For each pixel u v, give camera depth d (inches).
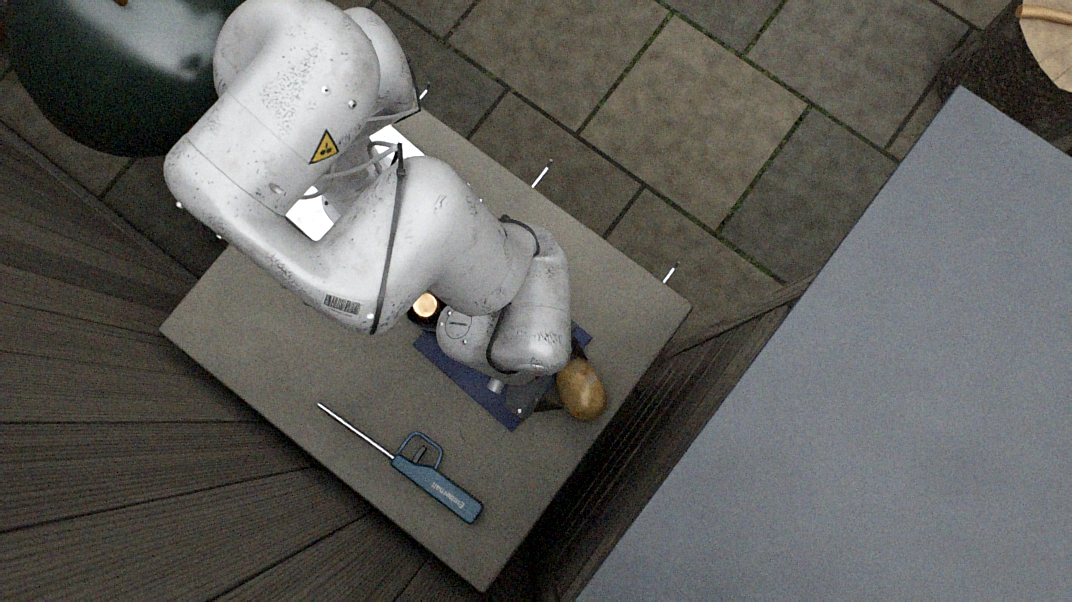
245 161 18.90
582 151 77.94
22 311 32.13
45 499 20.17
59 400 26.44
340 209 38.95
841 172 77.23
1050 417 22.08
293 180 19.76
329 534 34.01
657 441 44.21
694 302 75.07
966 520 22.10
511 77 79.51
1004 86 68.79
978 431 22.24
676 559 22.79
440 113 78.87
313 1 19.43
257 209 19.49
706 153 77.78
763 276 75.45
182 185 18.85
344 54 19.14
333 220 41.30
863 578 22.26
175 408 34.52
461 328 30.82
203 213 19.06
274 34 19.41
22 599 16.04
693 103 78.76
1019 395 22.21
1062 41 64.29
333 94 19.21
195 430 33.80
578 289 41.45
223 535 25.90
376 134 42.56
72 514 20.50
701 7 80.64
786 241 76.03
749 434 22.84
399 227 20.18
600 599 22.92
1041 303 22.33
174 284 64.35
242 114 18.87
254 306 41.50
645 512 22.97
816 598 22.34
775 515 22.61
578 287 41.47
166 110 47.64
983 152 22.78
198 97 47.98
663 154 77.82
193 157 18.83
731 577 22.61
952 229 22.71
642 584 22.83
